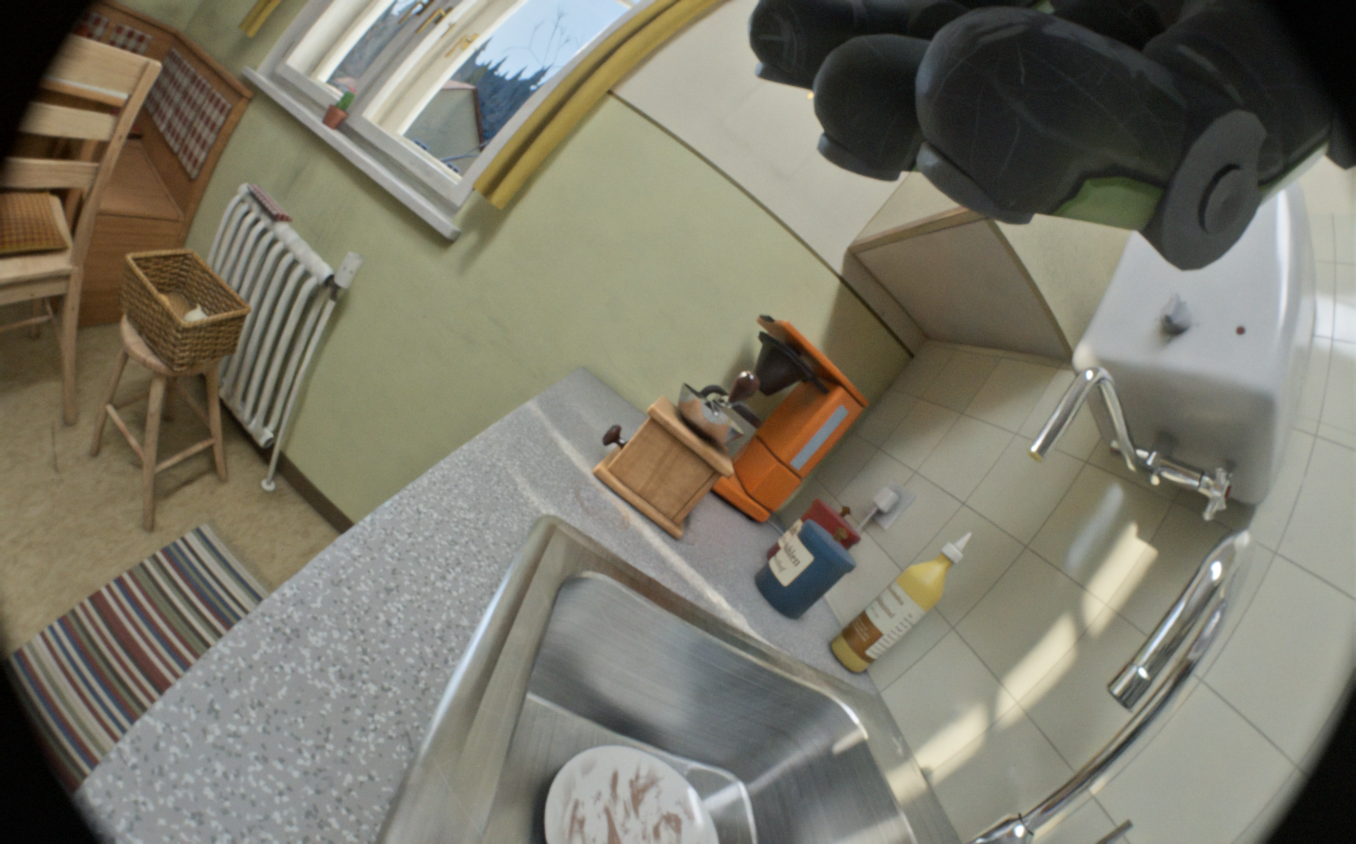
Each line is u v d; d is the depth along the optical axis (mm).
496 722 146
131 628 256
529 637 208
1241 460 144
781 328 711
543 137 691
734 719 368
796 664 390
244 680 75
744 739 377
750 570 563
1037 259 442
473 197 798
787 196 845
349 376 871
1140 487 301
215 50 483
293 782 61
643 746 359
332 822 60
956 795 265
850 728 353
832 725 366
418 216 795
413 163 798
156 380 396
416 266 824
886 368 954
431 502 243
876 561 648
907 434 798
